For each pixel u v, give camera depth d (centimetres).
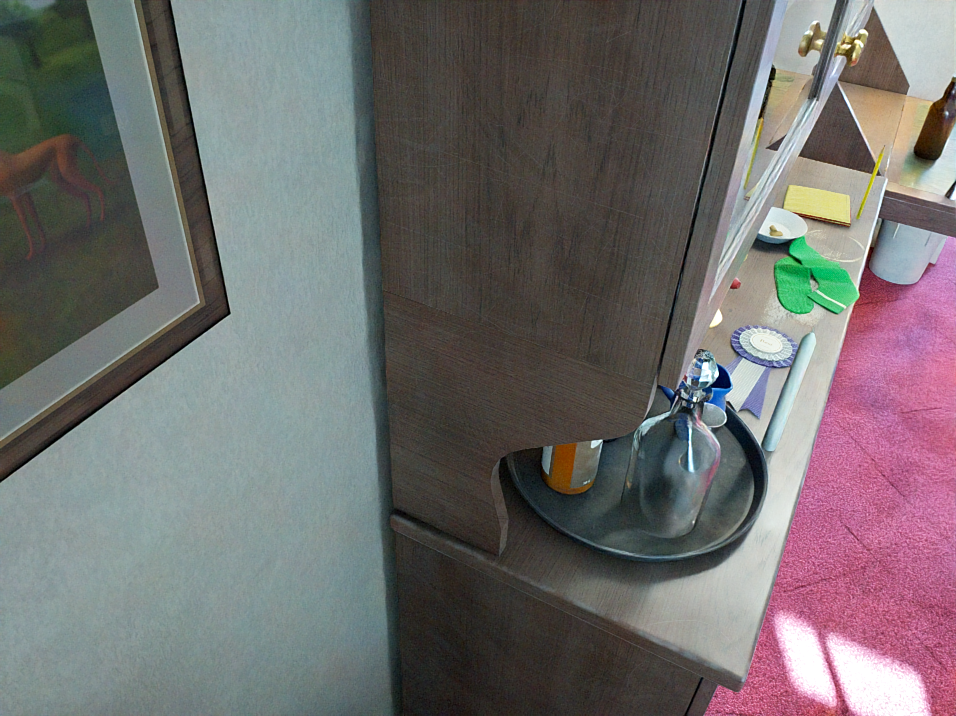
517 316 70.4
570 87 56.0
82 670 60.5
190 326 56.5
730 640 84.9
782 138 105.2
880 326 279.8
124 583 61.6
